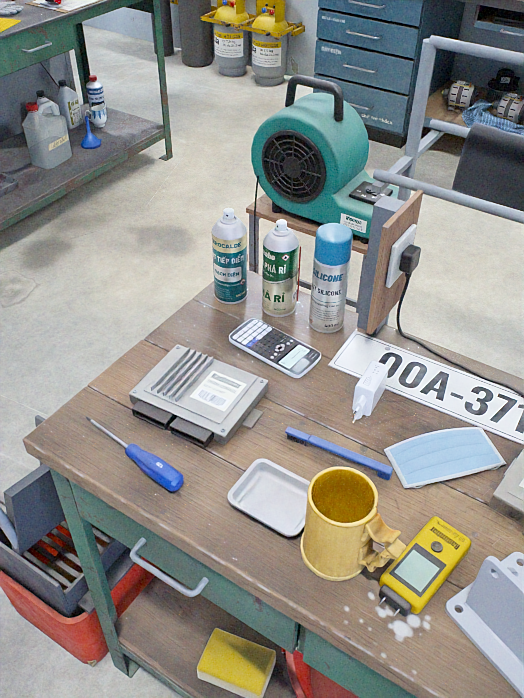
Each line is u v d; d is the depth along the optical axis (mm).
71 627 1470
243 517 952
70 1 2793
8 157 3226
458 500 977
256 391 1103
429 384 1149
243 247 1239
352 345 1221
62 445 1045
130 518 1019
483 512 963
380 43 3382
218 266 1260
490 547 921
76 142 3354
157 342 1226
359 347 1218
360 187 2044
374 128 3692
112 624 1438
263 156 2035
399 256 1119
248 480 986
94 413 1095
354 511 902
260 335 1226
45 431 1066
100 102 3497
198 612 1555
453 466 1005
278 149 1998
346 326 1266
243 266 1268
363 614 848
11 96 3415
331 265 1149
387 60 3412
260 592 885
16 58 2576
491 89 3642
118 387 1140
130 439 1055
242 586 905
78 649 1566
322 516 803
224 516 953
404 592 843
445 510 964
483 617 828
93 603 1459
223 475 1006
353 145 1974
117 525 1066
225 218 1211
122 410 1101
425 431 1074
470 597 836
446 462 1010
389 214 1084
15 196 2953
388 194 2018
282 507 960
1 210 2864
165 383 1101
